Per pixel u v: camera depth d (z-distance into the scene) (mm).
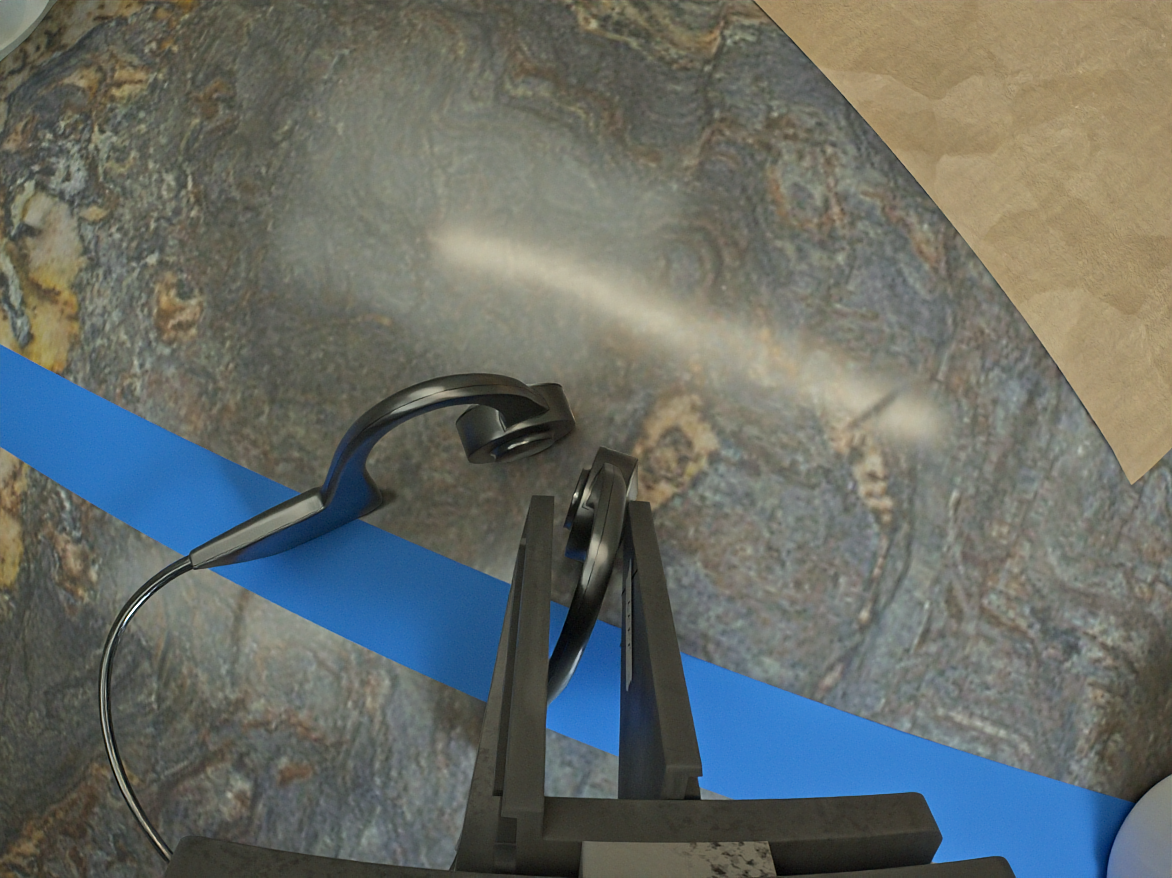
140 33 208
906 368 176
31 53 213
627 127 188
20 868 189
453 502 184
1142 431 167
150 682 189
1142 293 170
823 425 177
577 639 134
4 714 193
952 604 170
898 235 179
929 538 172
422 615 182
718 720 174
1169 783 152
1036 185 175
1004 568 170
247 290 195
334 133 196
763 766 172
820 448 177
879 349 177
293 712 184
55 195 206
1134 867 144
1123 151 172
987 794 165
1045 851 162
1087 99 174
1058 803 163
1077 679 165
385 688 182
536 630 115
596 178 187
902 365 176
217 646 187
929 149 178
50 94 210
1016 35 177
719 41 188
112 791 188
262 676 186
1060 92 175
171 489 192
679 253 184
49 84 211
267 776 183
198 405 193
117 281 200
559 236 187
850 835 87
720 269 183
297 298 193
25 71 213
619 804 91
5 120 212
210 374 194
